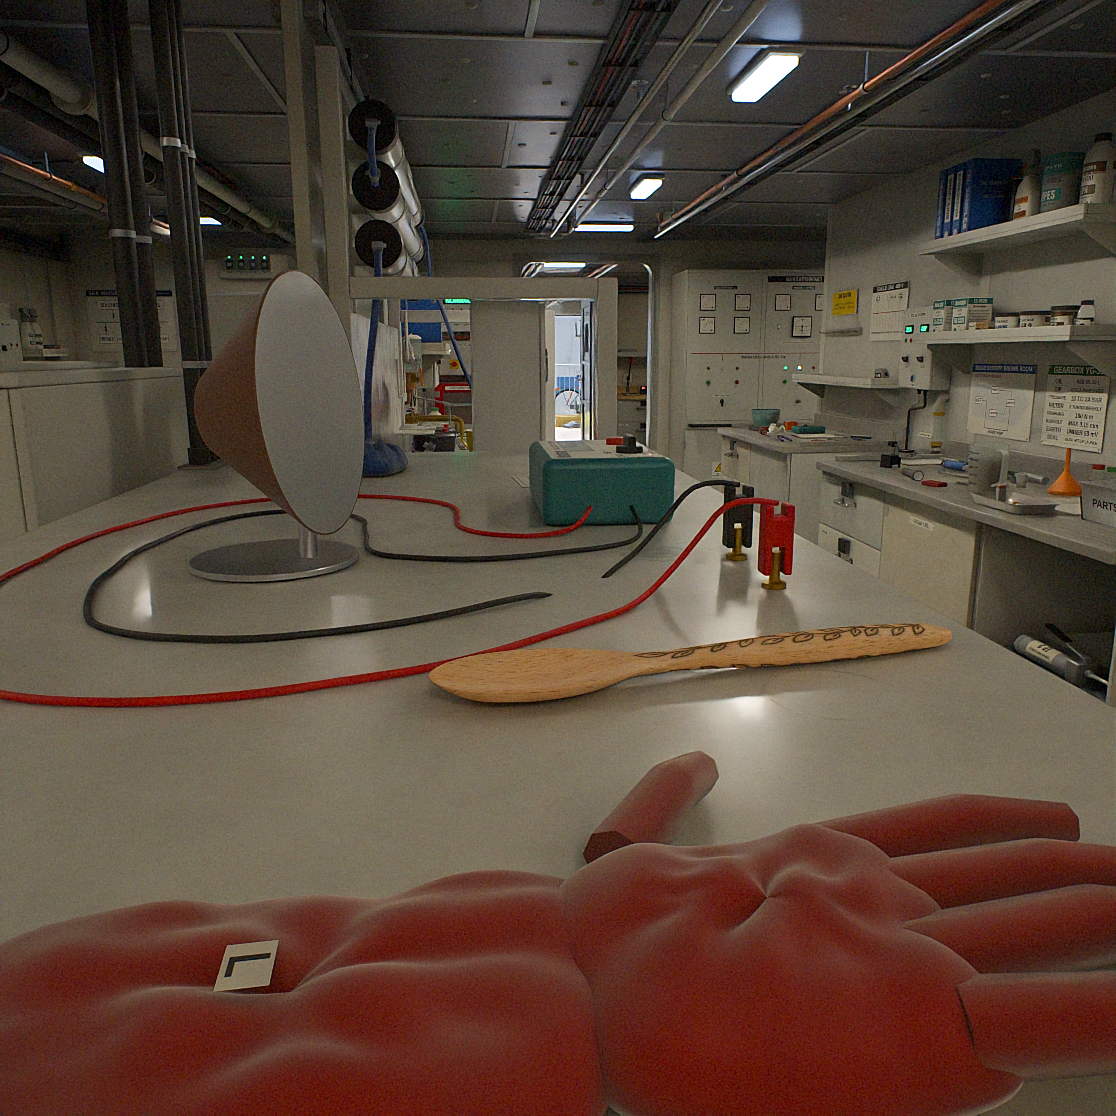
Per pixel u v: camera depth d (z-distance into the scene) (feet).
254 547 2.421
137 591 2.054
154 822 1.036
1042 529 7.226
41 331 18.084
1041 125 9.990
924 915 0.740
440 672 1.399
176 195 4.026
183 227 4.068
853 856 0.812
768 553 2.016
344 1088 0.580
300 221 5.332
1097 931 0.730
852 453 13.216
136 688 1.454
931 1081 0.610
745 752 1.210
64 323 19.126
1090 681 7.415
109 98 4.264
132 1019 0.633
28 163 11.727
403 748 1.227
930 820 0.887
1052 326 8.786
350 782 1.130
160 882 0.918
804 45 7.523
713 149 11.426
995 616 8.445
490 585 2.092
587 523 2.806
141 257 4.638
